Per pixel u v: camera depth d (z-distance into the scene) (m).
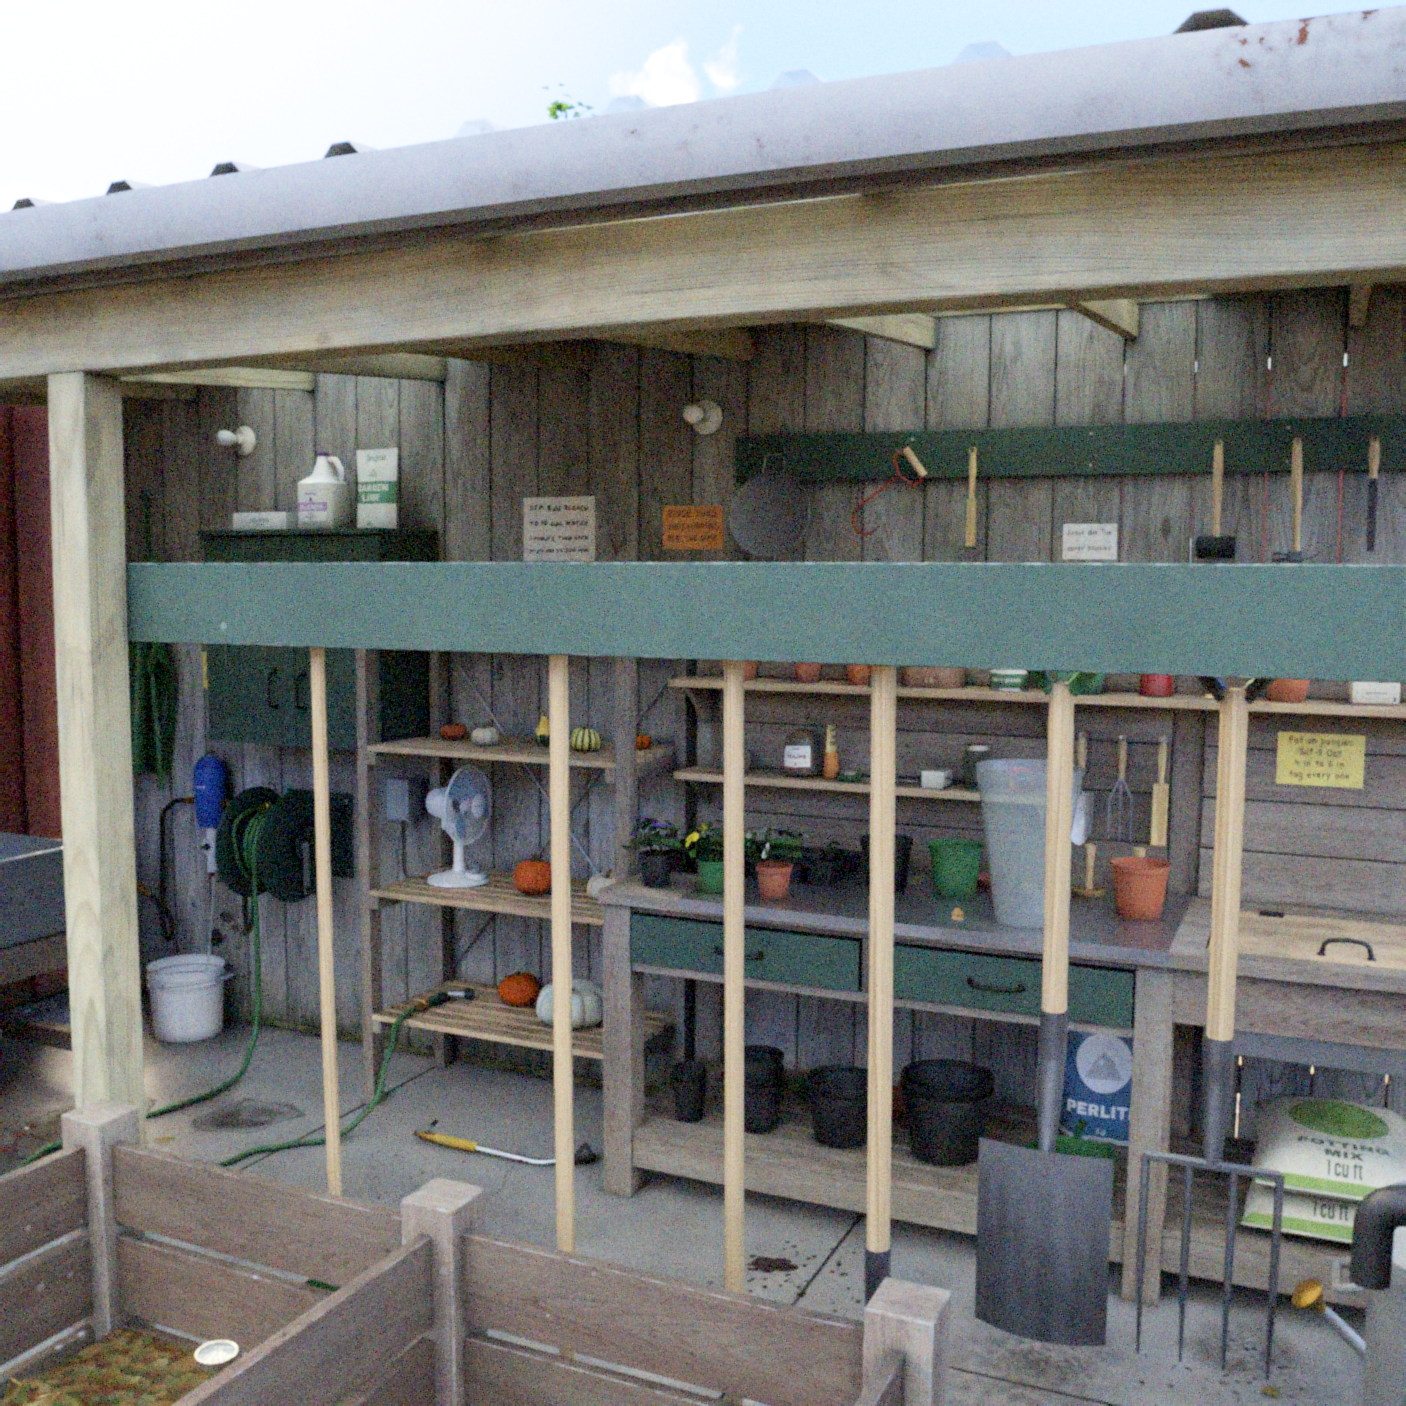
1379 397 3.591
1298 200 1.532
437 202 1.798
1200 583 1.694
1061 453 3.924
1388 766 3.552
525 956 4.849
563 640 2.077
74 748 2.407
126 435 5.447
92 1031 2.447
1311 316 3.644
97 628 2.385
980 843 3.815
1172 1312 3.289
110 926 2.438
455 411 4.789
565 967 2.197
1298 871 3.665
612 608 2.038
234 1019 5.457
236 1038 5.231
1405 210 1.488
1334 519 3.662
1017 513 4.013
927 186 1.645
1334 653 1.637
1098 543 3.924
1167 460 3.805
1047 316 3.932
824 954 3.597
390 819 5.047
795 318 1.854
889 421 4.150
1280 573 1.655
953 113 1.498
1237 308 3.719
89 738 2.389
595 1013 4.394
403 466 4.898
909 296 1.727
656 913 3.815
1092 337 3.885
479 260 1.983
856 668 3.996
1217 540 3.706
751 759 4.304
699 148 1.627
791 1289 3.405
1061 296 1.690
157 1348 2.236
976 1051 4.194
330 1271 2.097
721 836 3.830
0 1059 4.955
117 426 2.404
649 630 2.016
